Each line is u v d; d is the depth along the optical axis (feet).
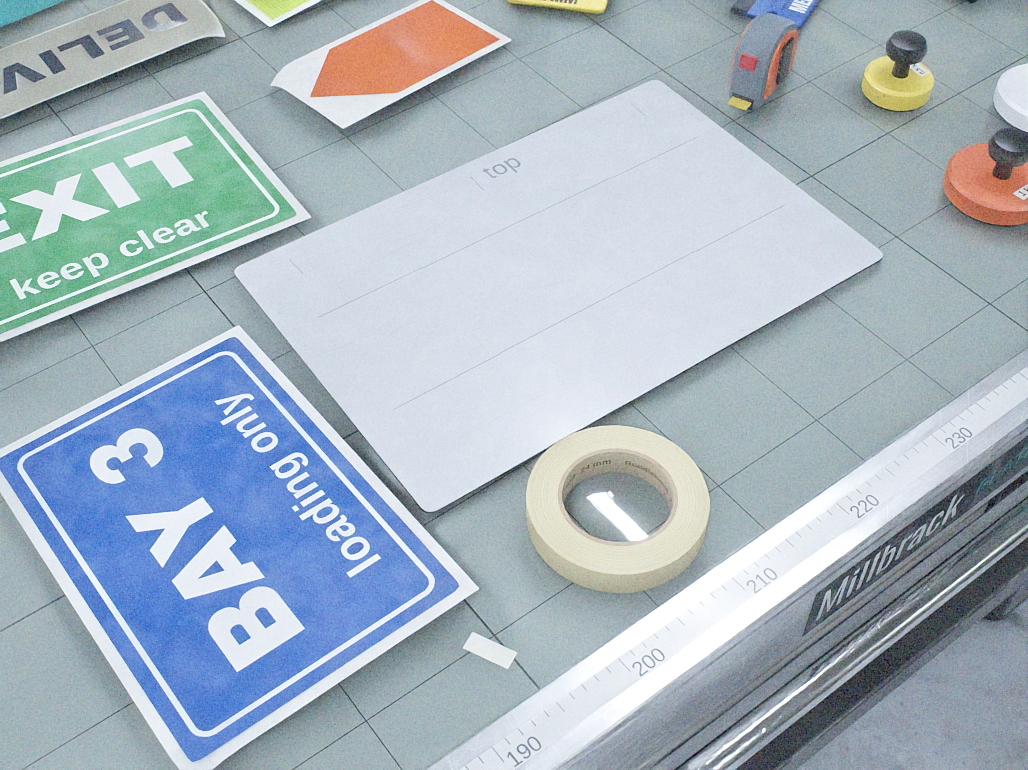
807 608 2.903
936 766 5.597
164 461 3.004
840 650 3.006
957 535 3.300
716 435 3.106
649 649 2.689
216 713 2.558
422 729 2.611
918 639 3.296
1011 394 3.140
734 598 2.768
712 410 3.158
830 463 3.048
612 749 2.660
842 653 2.999
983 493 3.239
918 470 2.990
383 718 2.627
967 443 3.043
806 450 3.074
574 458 2.922
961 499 3.143
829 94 3.993
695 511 2.823
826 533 2.877
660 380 3.165
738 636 2.715
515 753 2.540
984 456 3.037
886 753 5.639
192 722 2.546
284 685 2.596
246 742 2.515
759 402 3.174
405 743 2.591
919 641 3.292
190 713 2.560
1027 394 3.140
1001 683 5.856
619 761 2.741
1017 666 5.912
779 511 2.958
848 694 3.196
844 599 3.044
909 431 3.068
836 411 3.153
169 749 2.513
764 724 2.885
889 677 3.235
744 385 3.210
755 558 2.836
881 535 2.909
